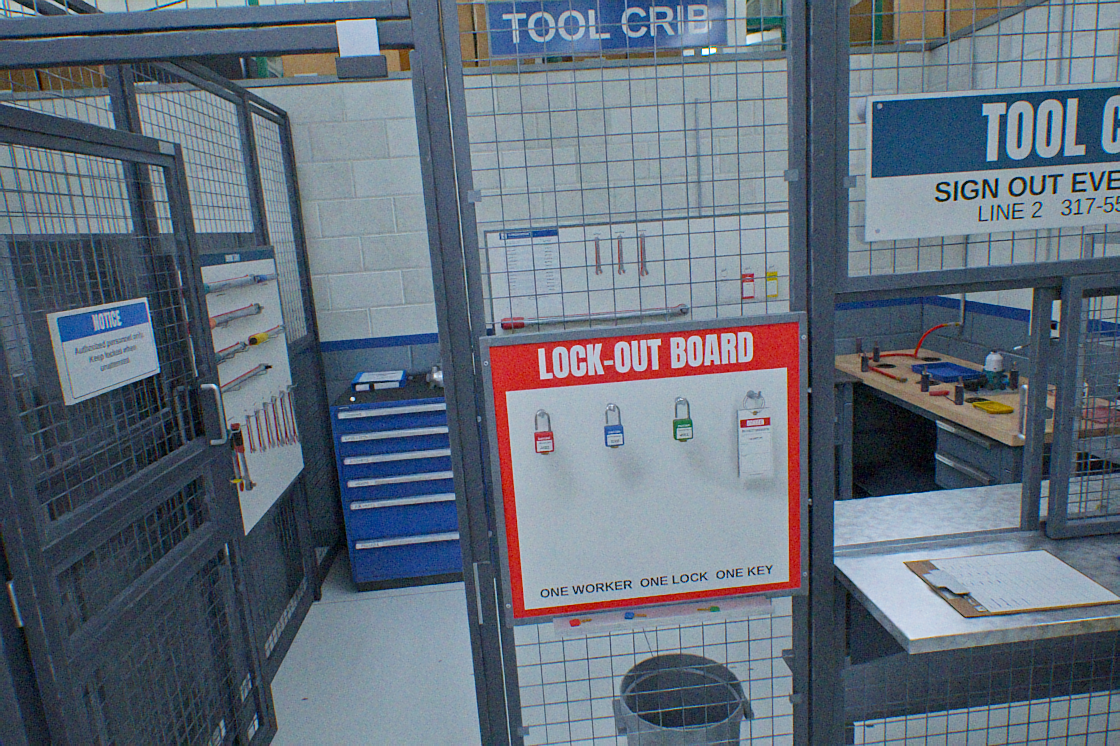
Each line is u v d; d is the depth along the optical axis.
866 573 1.546
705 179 4.080
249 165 3.199
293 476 3.324
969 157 1.443
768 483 1.518
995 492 1.920
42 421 1.892
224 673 2.512
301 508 3.522
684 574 1.541
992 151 1.445
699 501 1.512
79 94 3.713
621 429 1.429
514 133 3.945
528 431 1.452
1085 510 1.637
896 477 4.217
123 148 1.937
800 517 1.536
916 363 3.973
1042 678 1.800
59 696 1.551
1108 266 1.531
